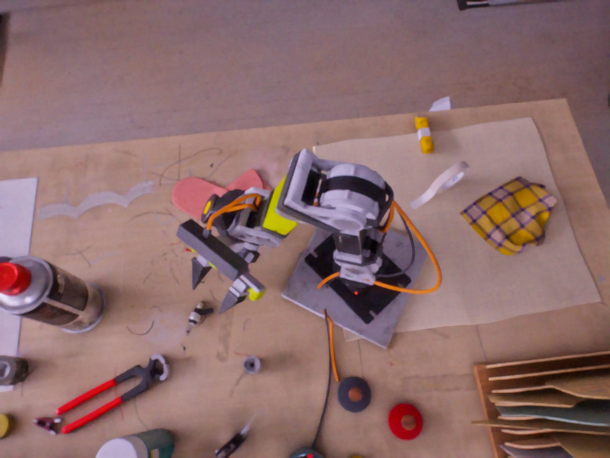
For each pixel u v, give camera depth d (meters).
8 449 0.782
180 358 0.836
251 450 0.779
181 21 2.310
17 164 0.988
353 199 0.537
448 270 0.892
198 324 0.858
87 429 0.793
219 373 0.825
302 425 0.792
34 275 0.679
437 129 1.011
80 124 2.088
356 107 2.110
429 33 2.268
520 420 0.757
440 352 0.836
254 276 0.891
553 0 2.324
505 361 0.817
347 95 2.135
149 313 0.866
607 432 0.666
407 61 2.205
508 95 2.127
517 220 0.914
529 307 0.864
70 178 0.974
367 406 0.803
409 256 0.891
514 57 2.208
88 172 0.979
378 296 0.853
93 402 0.809
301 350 0.839
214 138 1.008
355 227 0.566
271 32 2.279
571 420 0.674
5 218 0.941
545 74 2.170
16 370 0.784
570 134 1.004
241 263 0.680
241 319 0.861
